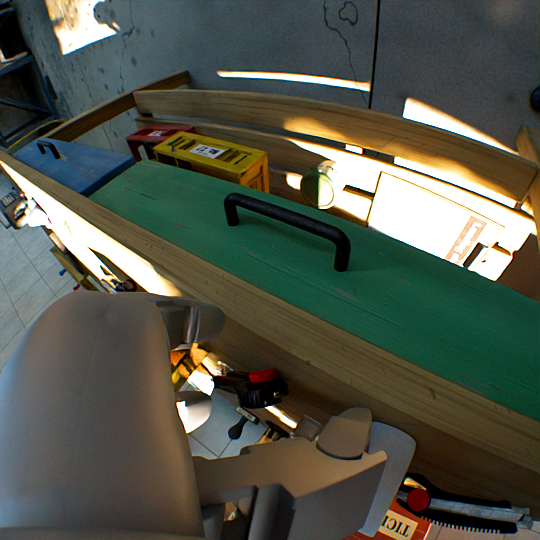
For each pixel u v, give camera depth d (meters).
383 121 0.523
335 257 0.229
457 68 0.548
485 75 0.515
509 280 0.860
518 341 0.175
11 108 2.080
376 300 0.214
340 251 0.218
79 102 1.719
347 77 0.748
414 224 0.648
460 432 0.131
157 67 1.111
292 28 0.712
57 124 2.247
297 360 0.182
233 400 0.632
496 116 0.567
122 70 1.240
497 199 0.718
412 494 0.217
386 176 0.608
